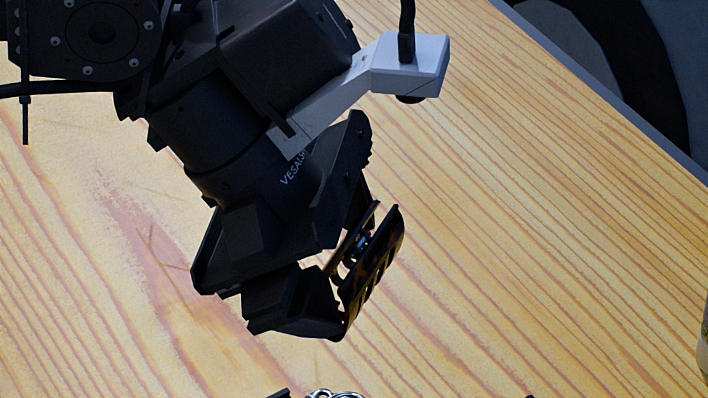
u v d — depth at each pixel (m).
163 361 1.370
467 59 1.712
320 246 0.868
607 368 1.361
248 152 0.879
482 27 1.759
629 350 1.377
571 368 1.361
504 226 1.503
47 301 1.427
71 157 1.586
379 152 1.590
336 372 1.359
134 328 1.401
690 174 1.561
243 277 0.895
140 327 1.402
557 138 1.606
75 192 1.544
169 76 0.845
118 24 0.821
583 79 1.685
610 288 1.437
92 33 0.827
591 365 1.363
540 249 1.478
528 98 1.658
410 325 1.402
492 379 1.352
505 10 1.787
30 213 1.521
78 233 1.498
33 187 1.550
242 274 0.893
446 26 1.761
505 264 1.462
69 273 1.456
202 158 0.882
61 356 1.375
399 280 1.446
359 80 0.842
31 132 1.618
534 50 1.724
